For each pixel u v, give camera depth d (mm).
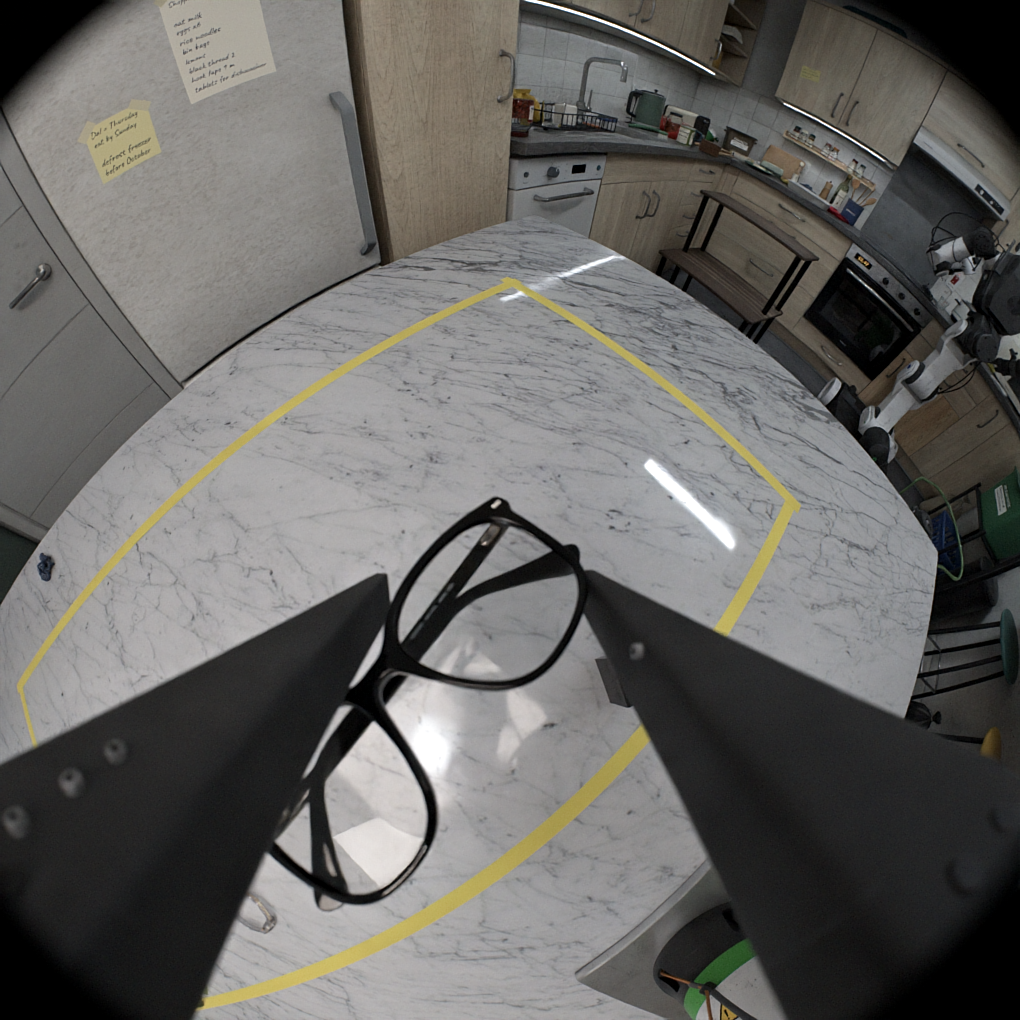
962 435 924
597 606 92
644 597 83
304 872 54
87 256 239
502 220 868
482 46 363
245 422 450
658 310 590
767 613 365
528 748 307
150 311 403
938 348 716
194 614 336
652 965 170
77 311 500
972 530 935
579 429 459
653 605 78
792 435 485
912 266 928
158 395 935
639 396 490
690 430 470
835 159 879
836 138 770
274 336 529
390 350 509
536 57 728
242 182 360
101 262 267
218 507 394
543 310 562
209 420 452
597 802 282
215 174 314
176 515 386
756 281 1614
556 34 638
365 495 409
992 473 794
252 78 212
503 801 283
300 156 391
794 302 1499
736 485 437
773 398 518
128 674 291
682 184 1187
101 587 331
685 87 1102
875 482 462
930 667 839
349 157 426
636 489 426
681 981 126
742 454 459
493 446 442
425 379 485
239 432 443
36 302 361
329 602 82
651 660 58
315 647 60
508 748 306
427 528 396
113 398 781
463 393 476
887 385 1262
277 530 386
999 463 731
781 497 433
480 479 423
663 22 479
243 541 378
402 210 659
